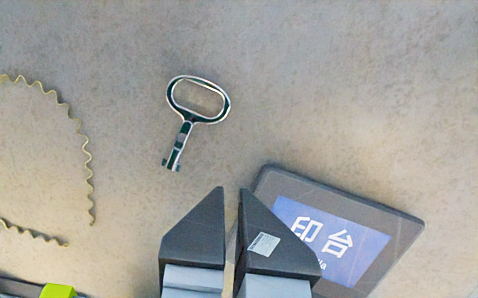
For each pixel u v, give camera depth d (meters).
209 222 0.135
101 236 0.263
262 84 0.197
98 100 0.219
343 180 0.211
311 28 0.181
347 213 0.202
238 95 0.202
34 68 0.218
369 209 0.199
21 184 0.257
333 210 0.203
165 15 0.192
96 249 0.269
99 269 0.277
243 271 0.120
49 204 0.260
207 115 0.210
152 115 0.217
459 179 0.199
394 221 0.199
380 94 0.188
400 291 0.235
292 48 0.187
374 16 0.174
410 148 0.197
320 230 0.210
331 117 0.198
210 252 0.118
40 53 0.213
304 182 0.199
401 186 0.206
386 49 0.179
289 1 0.178
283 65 0.191
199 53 0.197
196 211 0.142
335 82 0.190
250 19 0.185
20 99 0.229
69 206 0.257
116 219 0.254
